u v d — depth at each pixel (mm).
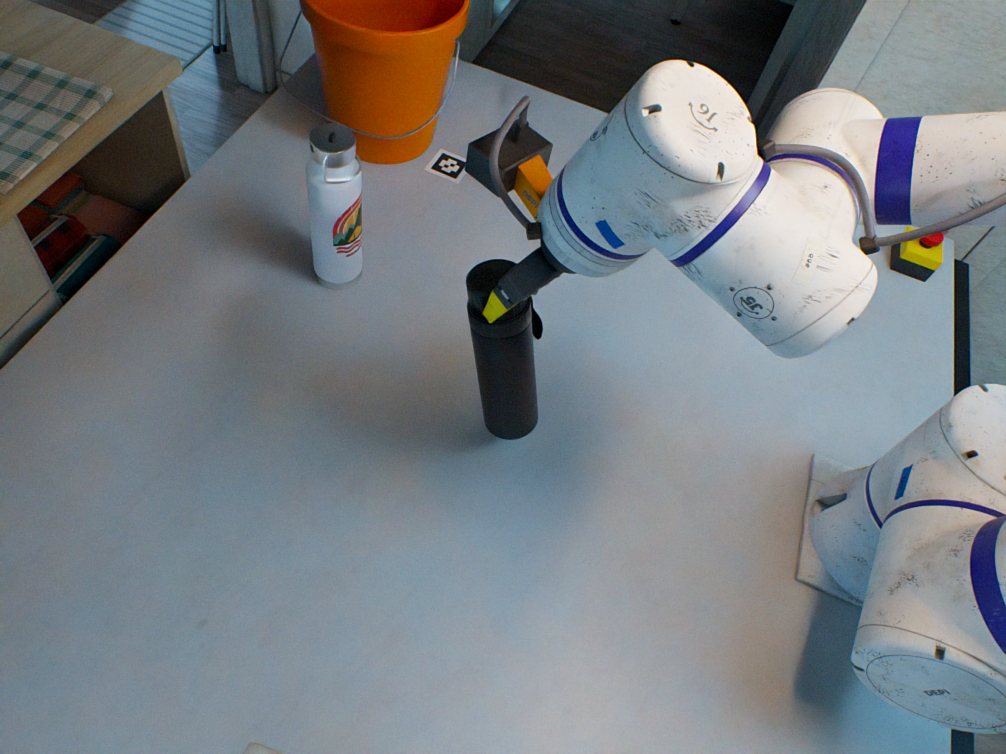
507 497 998
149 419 983
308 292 1140
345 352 1089
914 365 1247
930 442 837
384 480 985
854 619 976
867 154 589
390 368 1085
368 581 908
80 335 1037
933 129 570
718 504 1041
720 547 1005
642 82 510
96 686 800
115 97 1198
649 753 846
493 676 868
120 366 1020
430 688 850
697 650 921
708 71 532
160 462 952
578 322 1188
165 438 971
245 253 1164
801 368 1205
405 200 1282
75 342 1030
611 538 988
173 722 792
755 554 1007
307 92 1403
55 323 1042
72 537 883
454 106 1446
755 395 1159
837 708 907
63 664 806
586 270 634
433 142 1377
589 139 572
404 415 1045
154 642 833
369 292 1158
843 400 1181
